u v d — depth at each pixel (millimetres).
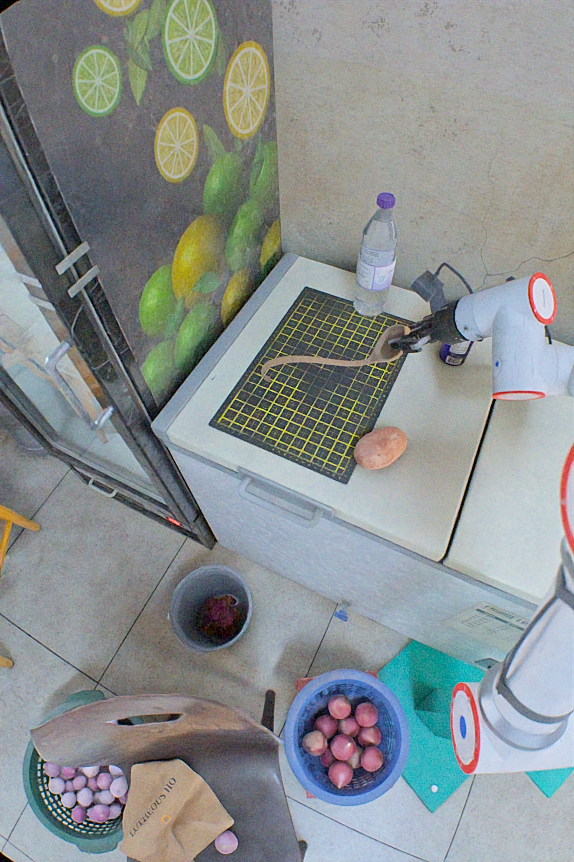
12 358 1130
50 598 1506
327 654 1429
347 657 1424
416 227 1029
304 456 832
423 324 823
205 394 910
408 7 679
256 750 923
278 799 895
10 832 1101
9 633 1437
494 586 744
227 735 745
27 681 1359
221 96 695
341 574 1140
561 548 378
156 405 891
